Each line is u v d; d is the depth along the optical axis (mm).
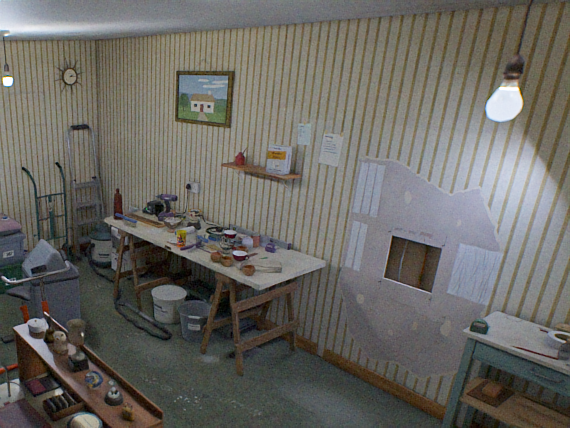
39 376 2454
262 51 3664
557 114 2376
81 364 1964
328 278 3633
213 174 4366
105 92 5454
